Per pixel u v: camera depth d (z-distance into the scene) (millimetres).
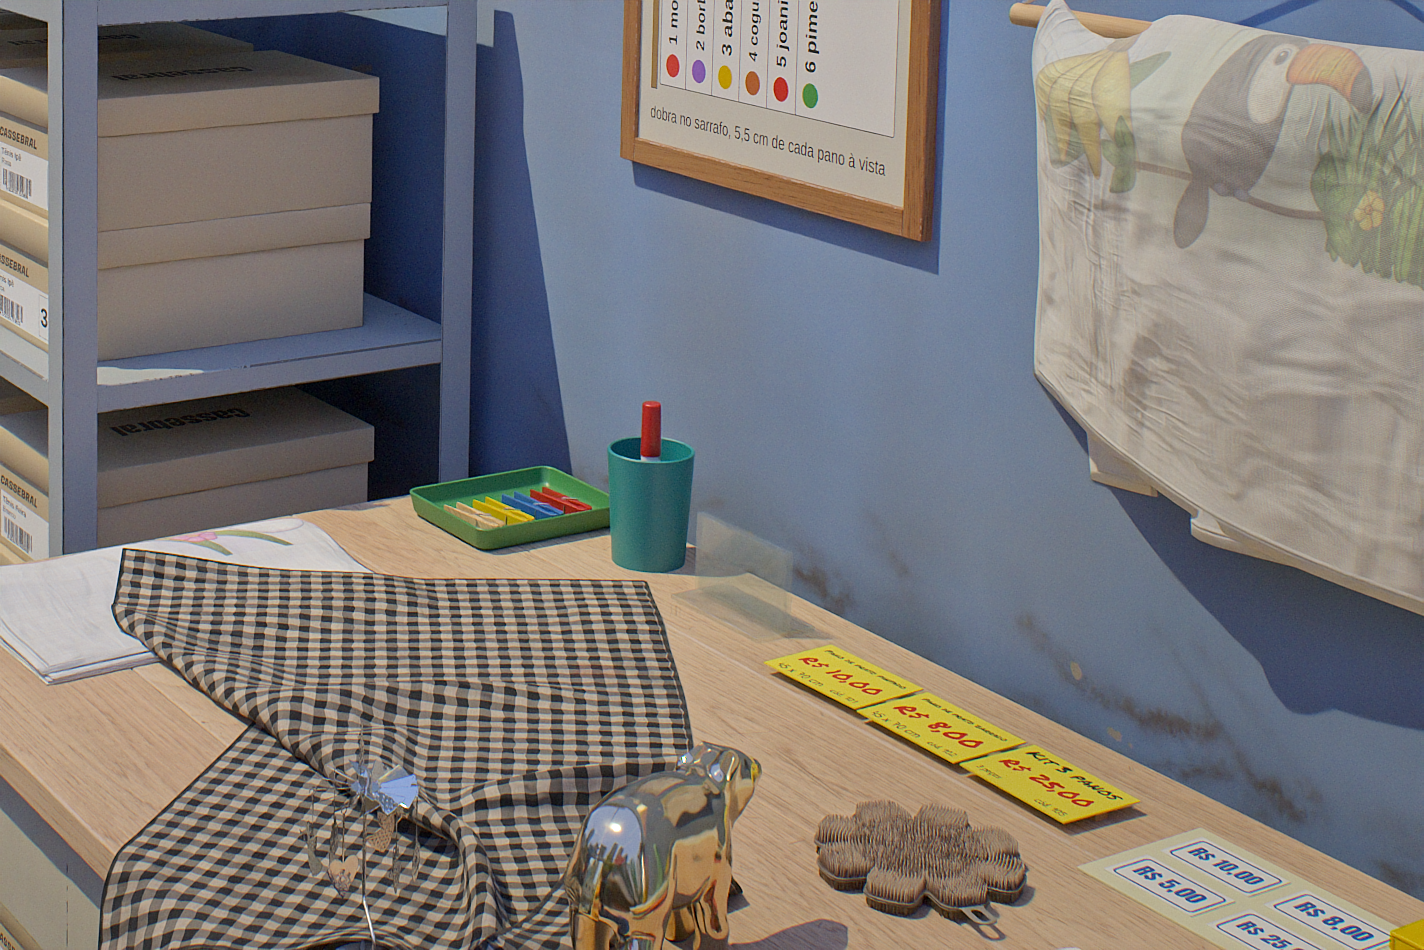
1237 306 1595
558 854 1578
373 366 2424
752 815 1641
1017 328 1858
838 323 2035
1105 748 1754
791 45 2058
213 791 1663
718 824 1415
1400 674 1577
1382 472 1521
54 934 1744
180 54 2663
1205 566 1711
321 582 2037
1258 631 1674
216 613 1964
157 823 1614
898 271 1969
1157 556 1749
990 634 1897
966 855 1564
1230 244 1598
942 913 1508
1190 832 1620
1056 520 1832
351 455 2506
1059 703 1838
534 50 2407
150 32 2790
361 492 2522
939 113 1920
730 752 1449
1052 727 1790
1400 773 1581
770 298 2110
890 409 1985
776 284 2102
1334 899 1531
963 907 1499
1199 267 1616
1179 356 1643
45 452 2416
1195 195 1611
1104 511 1790
